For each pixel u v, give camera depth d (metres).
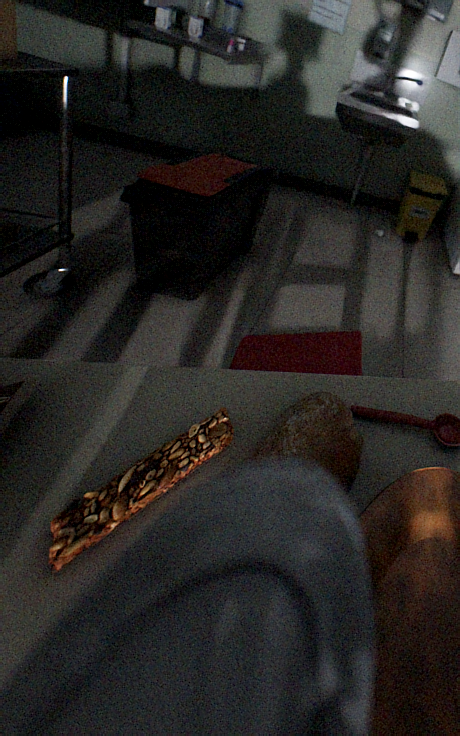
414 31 1.756
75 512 0.201
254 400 0.301
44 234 0.820
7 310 0.817
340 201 2.011
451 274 1.730
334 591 0.051
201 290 1.048
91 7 1.423
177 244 0.930
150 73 1.564
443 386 0.390
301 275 1.310
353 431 0.276
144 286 0.991
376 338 1.165
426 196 1.824
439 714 0.187
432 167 2.099
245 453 0.264
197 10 1.510
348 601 0.053
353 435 0.271
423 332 1.276
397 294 1.423
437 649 0.208
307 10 1.608
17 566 0.182
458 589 0.236
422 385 0.380
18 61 0.644
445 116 1.984
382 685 0.188
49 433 0.233
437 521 0.263
